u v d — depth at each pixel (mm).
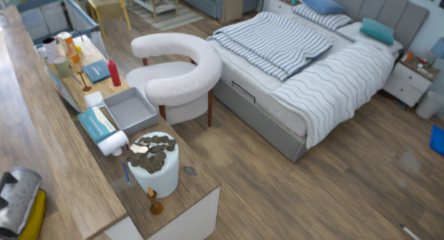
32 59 1107
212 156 2201
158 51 2170
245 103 2280
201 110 2157
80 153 787
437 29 2401
